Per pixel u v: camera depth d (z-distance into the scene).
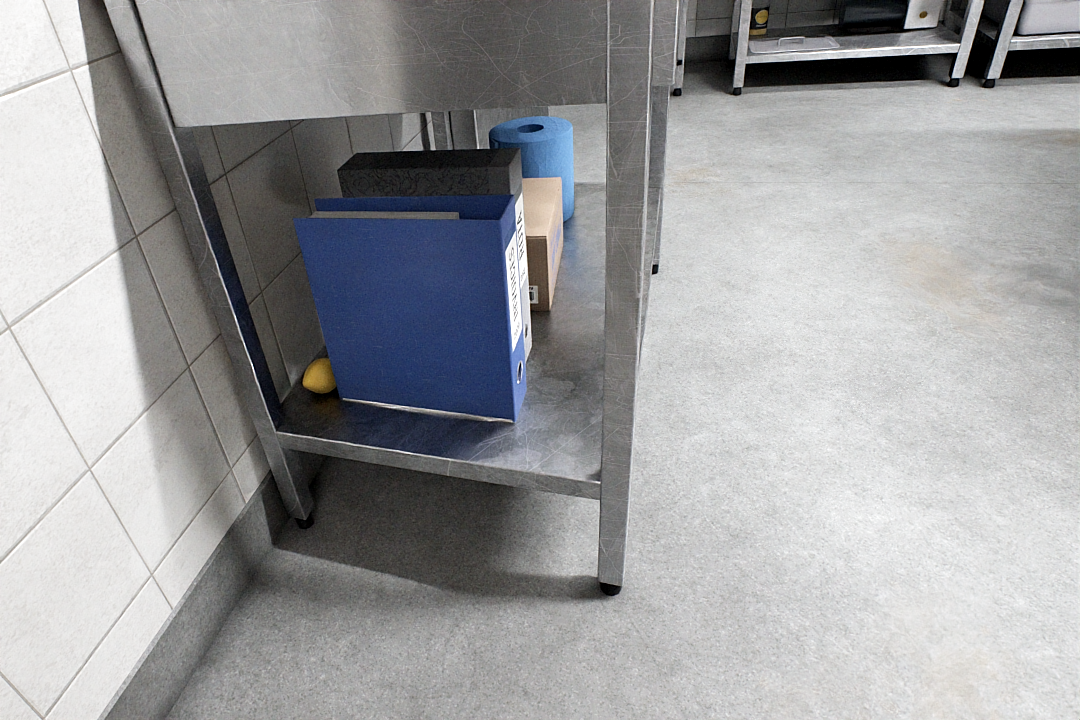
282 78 0.672
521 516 1.093
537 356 1.065
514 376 0.909
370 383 1.008
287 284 1.121
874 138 2.138
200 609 0.952
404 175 0.918
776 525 0.993
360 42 0.621
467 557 1.043
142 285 0.810
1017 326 1.268
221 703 0.902
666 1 0.537
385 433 0.970
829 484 1.038
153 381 0.840
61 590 0.726
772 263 1.606
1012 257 1.462
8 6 0.614
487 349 0.887
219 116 0.727
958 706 0.744
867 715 0.755
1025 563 0.871
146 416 0.833
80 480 0.741
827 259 1.581
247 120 0.716
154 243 0.823
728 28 3.129
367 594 1.015
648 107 0.555
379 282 0.890
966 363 1.208
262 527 1.093
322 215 0.905
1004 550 0.892
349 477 1.235
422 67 0.613
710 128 2.445
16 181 0.639
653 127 1.451
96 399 0.755
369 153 0.991
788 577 0.919
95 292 0.743
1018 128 2.031
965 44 2.333
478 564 1.028
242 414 1.028
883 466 1.048
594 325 1.110
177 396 0.885
